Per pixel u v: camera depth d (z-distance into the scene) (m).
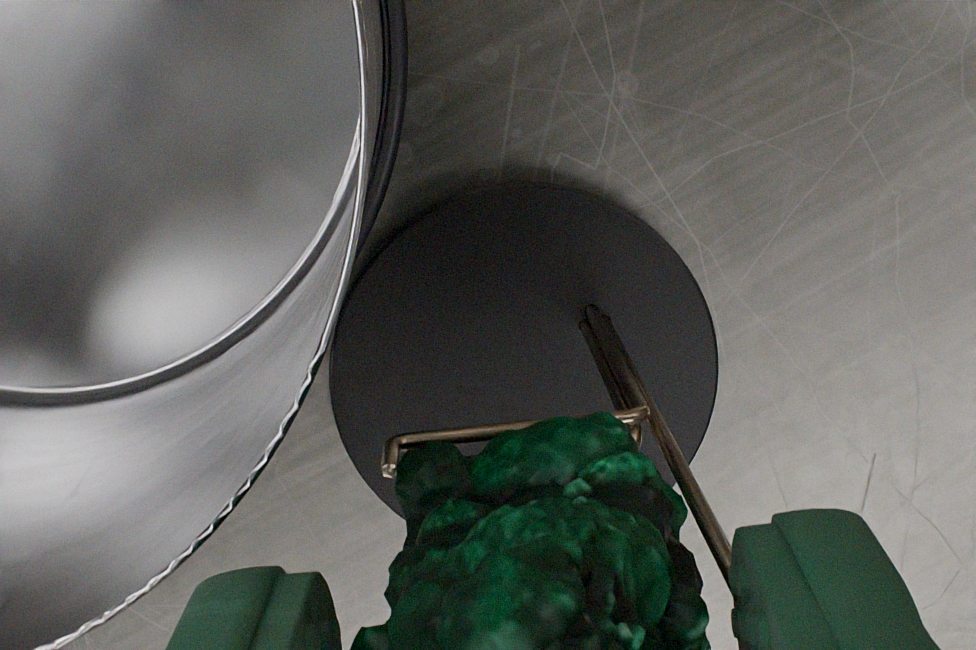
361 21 0.098
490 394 0.194
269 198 0.186
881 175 0.194
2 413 0.184
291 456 0.201
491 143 0.190
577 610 0.083
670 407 0.196
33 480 0.160
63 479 0.158
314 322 0.128
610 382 0.162
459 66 0.186
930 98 0.191
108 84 0.180
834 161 0.193
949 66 0.190
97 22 0.178
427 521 0.129
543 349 0.192
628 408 0.152
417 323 0.190
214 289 0.189
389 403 0.193
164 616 0.207
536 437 0.135
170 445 0.153
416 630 0.092
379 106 0.153
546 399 0.195
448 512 0.129
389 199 0.191
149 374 0.191
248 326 0.189
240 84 0.181
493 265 0.189
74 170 0.183
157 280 0.188
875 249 0.197
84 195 0.184
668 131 0.190
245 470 0.111
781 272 0.197
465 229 0.187
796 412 0.203
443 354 0.192
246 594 0.100
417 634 0.092
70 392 0.191
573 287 0.190
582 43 0.186
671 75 0.188
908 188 0.194
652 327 0.192
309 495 0.203
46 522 0.145
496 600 0.084
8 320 0.188
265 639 0.094
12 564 0.134
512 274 0.189
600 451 0.130
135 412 0.178
